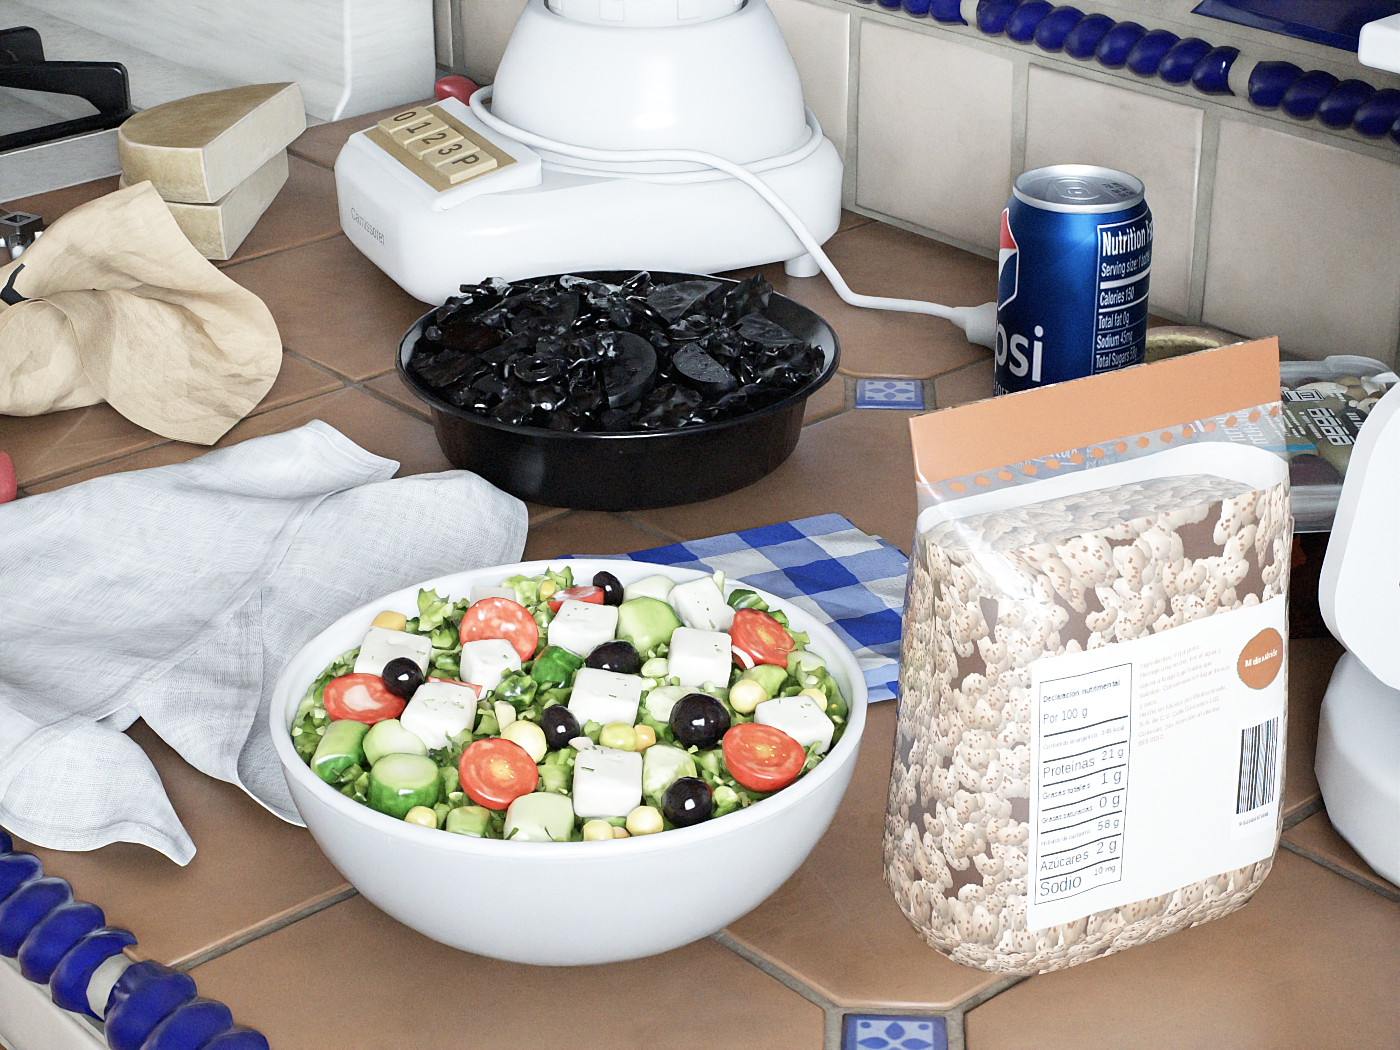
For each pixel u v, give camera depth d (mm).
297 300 1299
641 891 751
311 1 1580
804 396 1074
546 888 746
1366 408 1013
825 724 800
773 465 1099
